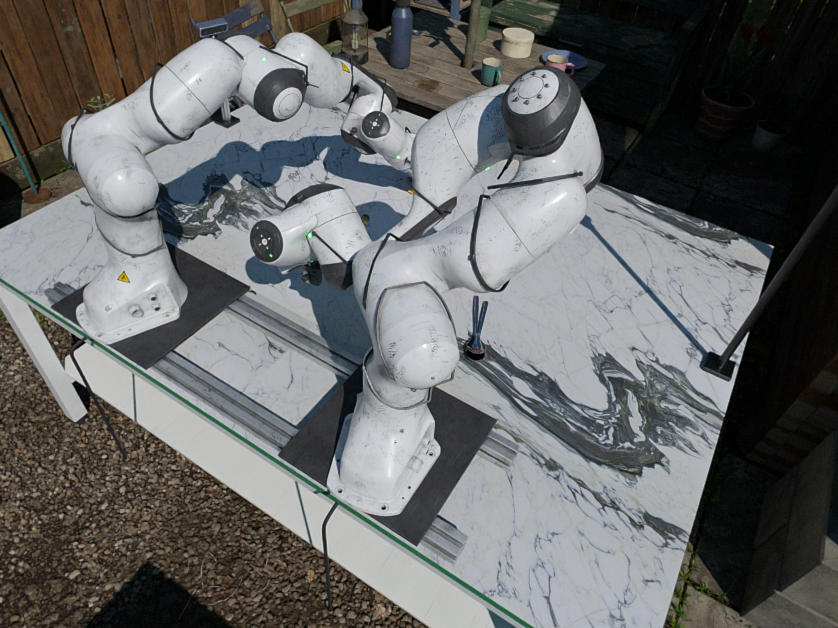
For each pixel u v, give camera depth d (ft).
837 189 3.249
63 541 5.451
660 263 5.188
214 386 3.767
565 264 5.085
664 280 5.029
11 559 5.307
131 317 3.982
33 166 9.106
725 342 4.557
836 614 4.712
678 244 5.404
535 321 4.570
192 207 5.273
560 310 4.677
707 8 11.036
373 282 2.725
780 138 11.393
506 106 2.505
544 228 2.490
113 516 5.653
